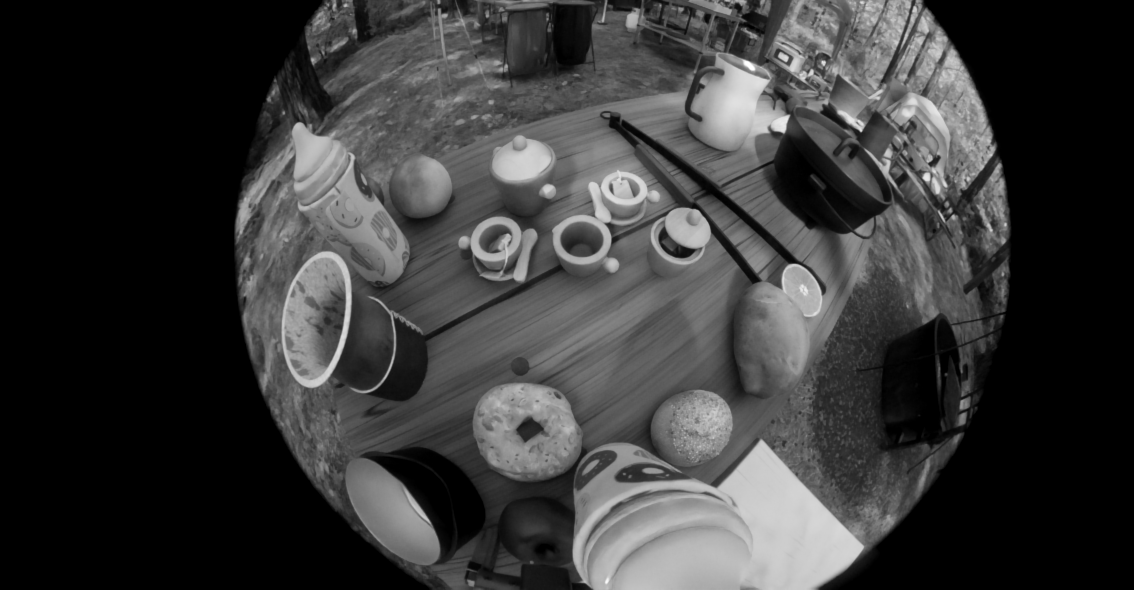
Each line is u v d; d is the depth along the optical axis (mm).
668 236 289
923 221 2448
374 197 185
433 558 54
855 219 299
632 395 226
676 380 239
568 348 241
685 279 300
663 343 257
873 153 659
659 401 226
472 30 3217
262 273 617
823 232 391
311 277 106
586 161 378
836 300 319
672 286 293
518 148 246
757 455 230
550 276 277
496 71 2138
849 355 1099
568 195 339
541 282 272
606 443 199
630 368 240
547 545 103
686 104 382
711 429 183
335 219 134
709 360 253
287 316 80
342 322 146
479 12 2907
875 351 1125
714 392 236
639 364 243
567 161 373
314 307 109
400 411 169
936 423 471
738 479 213
